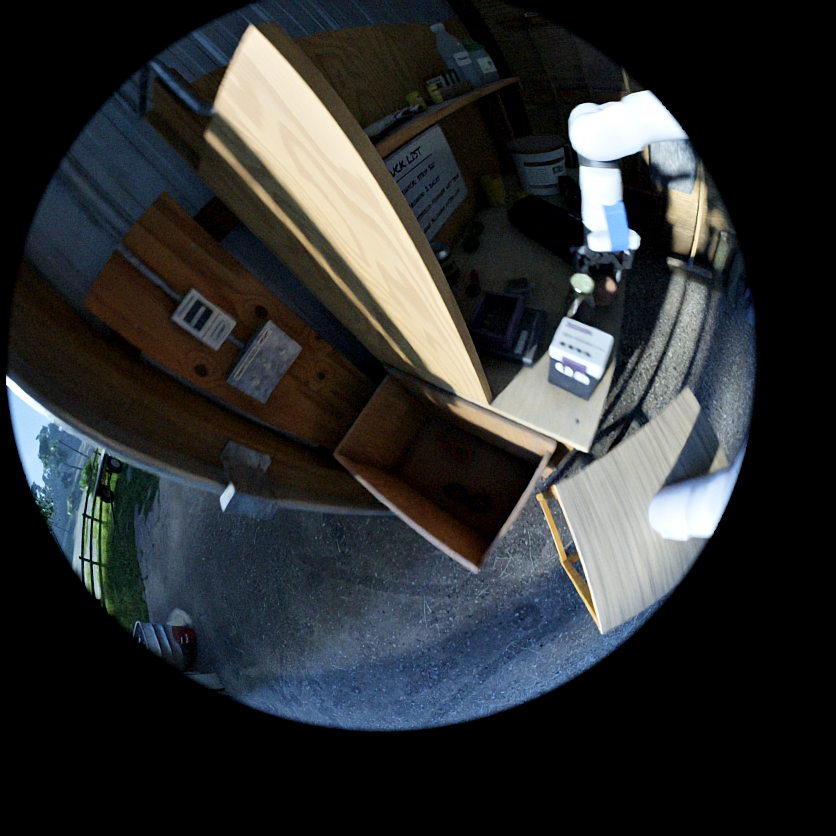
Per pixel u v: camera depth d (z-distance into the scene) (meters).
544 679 0.295
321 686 0.616
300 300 0.689
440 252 0.598
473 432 0.749
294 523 1.468
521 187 0.778
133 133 0.223
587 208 0.273
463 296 0.641
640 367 0.885
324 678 0.663
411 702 0.438
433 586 0.893
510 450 0.649
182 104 0.153
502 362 0.492
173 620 1.259
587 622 0.415
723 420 0.424
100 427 0.225
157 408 0.343
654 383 0.802
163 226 0.333
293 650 0.853
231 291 0.480
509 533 0.889
